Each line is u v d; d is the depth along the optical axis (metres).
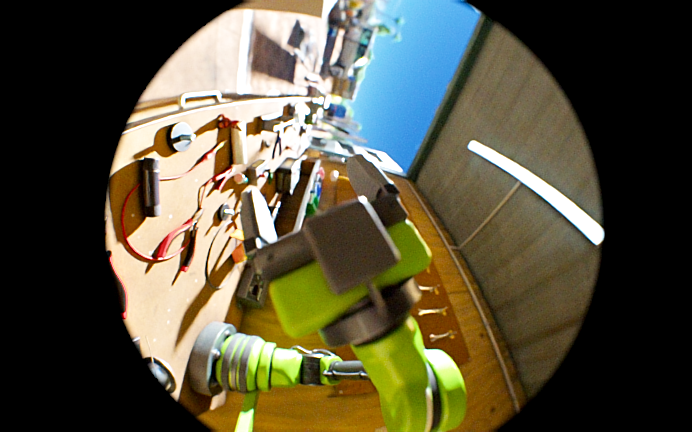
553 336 0.426
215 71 0.755
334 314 0.069
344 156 1.919
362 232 0.065
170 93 0.496
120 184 0.079
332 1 0.598
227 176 0.294
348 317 0.068
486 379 0.482
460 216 1.272
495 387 0.449
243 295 0.428
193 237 0.215
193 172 0.198
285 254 0.079
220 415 0.230
